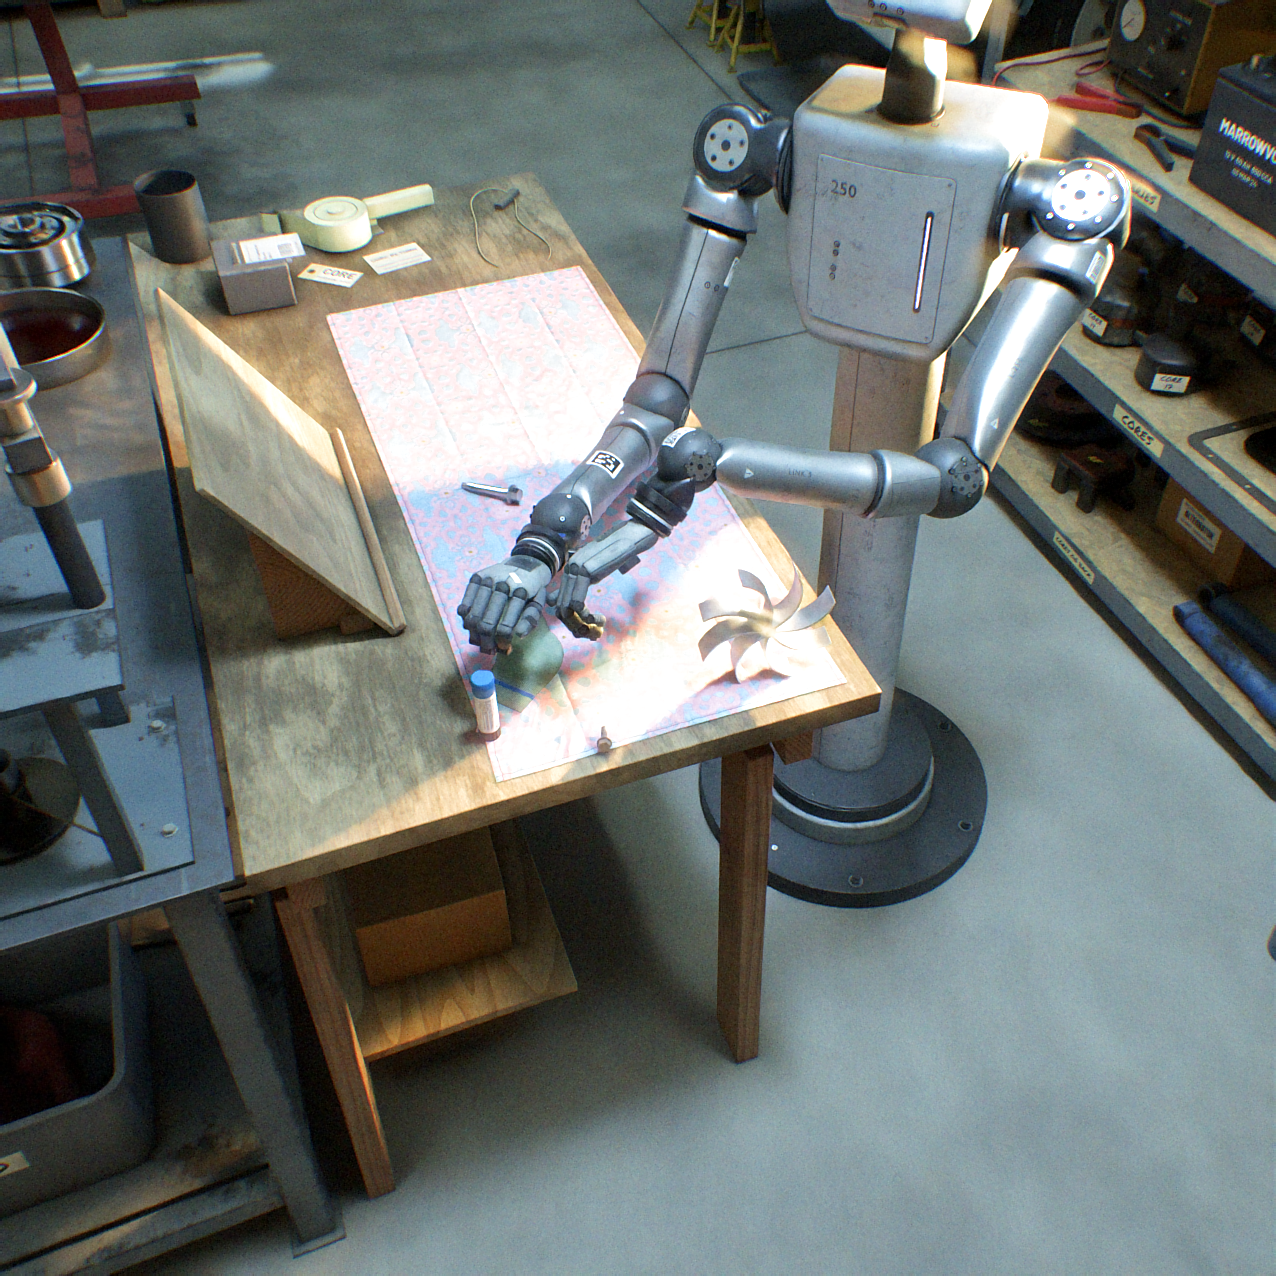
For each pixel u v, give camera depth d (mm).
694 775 2648
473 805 1501
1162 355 2635
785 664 1643
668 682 1631
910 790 2430
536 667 1652
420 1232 2035
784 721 1587
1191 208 2373
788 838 2473
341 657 1678
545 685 1631
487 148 4745
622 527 1490
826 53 5266
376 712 1608
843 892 2386
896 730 2535
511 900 2182
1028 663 2855
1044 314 1597
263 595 1766
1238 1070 2197
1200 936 2371
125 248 4246
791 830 2486
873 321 1790
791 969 2330
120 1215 1911
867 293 1769
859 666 1646
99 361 2164
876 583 2150
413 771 1539
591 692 1622
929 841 2463
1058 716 2744
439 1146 2124
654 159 4661
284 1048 2074
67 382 2128
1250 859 2486
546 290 2325
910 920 2397
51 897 1424
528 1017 2276
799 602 1551
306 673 1659
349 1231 2040
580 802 2605
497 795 1510
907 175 1647
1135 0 2656
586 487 1684
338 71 5227
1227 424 2599
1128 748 2680
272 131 4851
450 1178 2088
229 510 1505
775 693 1614
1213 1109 2151
